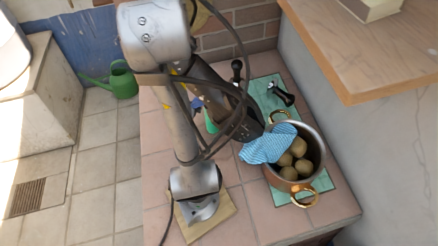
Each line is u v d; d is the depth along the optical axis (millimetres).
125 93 2019
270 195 651
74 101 1927
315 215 616
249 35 912
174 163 719
